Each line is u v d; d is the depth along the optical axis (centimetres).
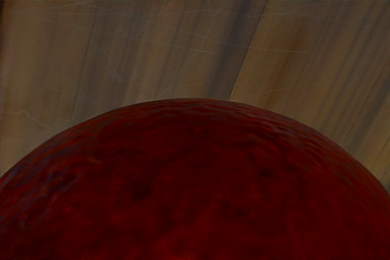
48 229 15.2
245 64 28.6
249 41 27.9
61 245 14.9
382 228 16.1
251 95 29.7
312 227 15.2
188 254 14.5
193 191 15.2
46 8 25.4
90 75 27.6
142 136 16.3
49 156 16.7
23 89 27.4
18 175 16.7
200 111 17.0
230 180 15.4
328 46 28.8
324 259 15.0
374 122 32.1
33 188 16.1
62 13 25.6
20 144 29.1
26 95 27.6
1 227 15.8
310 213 15.4
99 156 16.0
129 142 16.2
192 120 16.6
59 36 26.2
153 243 14.7
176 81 28.5
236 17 27.1
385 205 16.7
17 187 16.4
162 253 14.6
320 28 28.2
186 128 16.4
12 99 27.6
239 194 15.3
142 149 16.0
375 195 16.7
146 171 15.5
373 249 15.6
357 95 30.8
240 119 16.9
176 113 16.9
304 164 16.2
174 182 15.3
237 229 14.8
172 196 15.2
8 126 28.4
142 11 26.2
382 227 16.1
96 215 15.1
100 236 14.8
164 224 14.8
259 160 15.9
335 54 29.2
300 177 15.9
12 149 29.2
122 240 14.7
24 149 29.3
